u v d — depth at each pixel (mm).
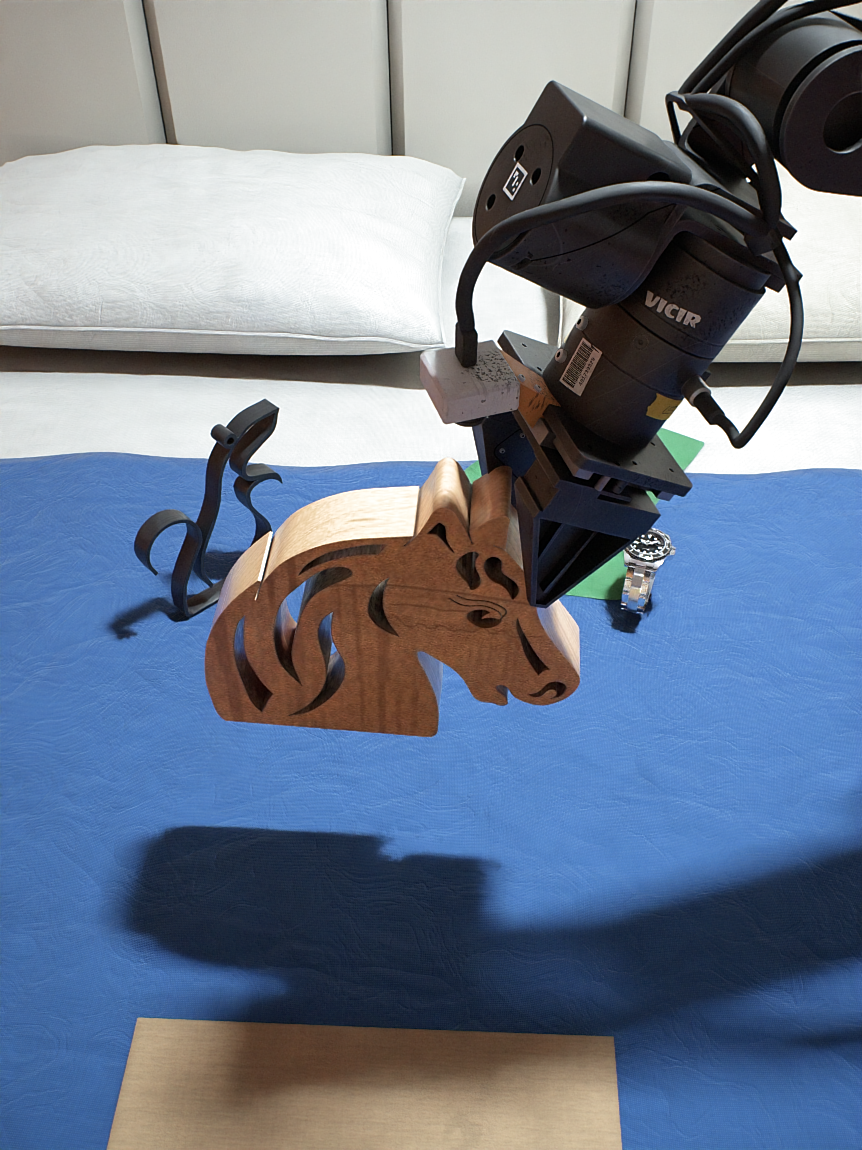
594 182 436
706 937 737
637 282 465
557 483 502
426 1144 642
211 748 856
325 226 1213
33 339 1214
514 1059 676
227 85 1430
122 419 1178
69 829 805
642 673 905
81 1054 686
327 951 734
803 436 1141
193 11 1369
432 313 1177
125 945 739
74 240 1201
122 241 1198
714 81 463
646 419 515
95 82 1434
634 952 730
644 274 463
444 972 722
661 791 821
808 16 448
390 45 1402
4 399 1211
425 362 503
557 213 425
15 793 828
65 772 841
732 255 474
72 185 1281
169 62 1413
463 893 763
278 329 1175
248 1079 670
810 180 452
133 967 727
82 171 1309
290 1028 692
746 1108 657
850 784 823
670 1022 696
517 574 587
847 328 1151
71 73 1428
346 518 590
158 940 741
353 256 1187
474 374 496
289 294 1162
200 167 1299
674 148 471
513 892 763
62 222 1226
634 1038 689
